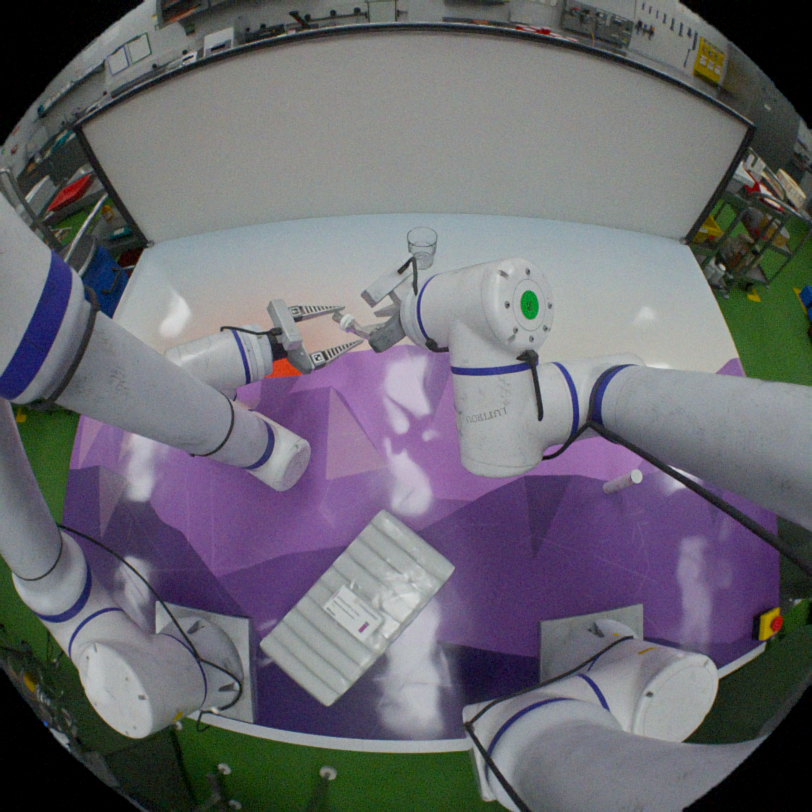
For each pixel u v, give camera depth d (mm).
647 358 827
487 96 664
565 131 730
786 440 138
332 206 982
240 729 516
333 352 669
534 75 596
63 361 179
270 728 523
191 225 980
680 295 913
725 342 853
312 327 859
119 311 907
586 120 688
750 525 142
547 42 495
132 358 257
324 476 724
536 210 988
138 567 637
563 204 957
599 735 196
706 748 89
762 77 809
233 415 433
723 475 194
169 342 854
